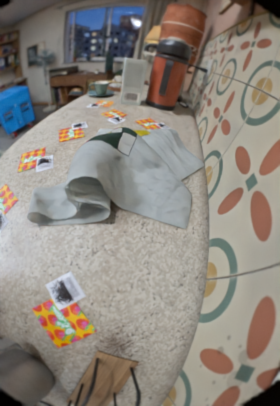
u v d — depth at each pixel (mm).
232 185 164
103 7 619
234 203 151
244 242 112
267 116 95
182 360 88
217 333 81
